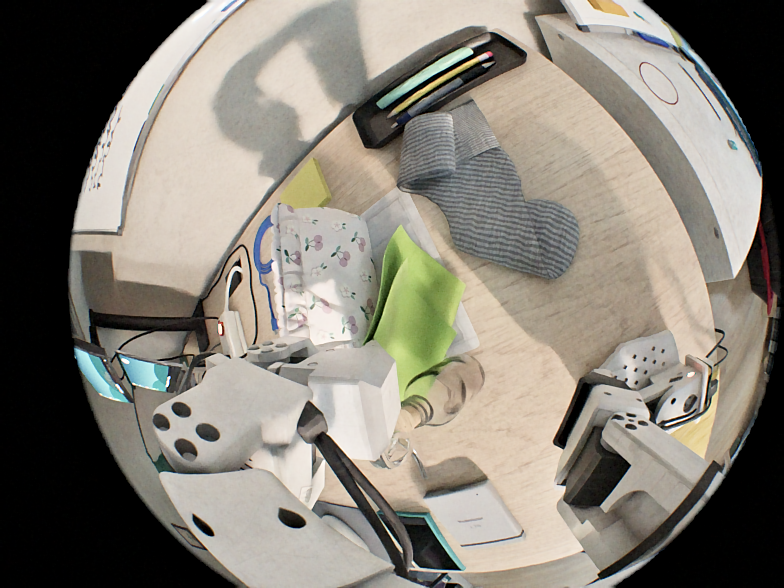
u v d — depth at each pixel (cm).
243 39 13.2
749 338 30.5
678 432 13.5
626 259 18.7
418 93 26.7
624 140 18.1
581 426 11.2
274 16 12.4
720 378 46.1
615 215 19.1
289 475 5.8
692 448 11.1
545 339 21.7
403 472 27.2
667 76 11.4
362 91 32.6
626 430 7.2
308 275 22.7
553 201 21.4
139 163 15.6
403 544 6.3
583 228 20.5
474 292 24.6
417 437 26.6
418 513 25.5
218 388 5.5
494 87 23.9
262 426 5.2
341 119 36.1
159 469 22.0
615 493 5.7
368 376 9.8
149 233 28.9
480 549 21.8
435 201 26.2
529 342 22.3
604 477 7.1
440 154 23.6
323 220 25.0
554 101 21.1
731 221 10.6
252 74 20.3
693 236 20.3
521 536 18.8
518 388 22.5
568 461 10.3
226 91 19.9
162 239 33.1
